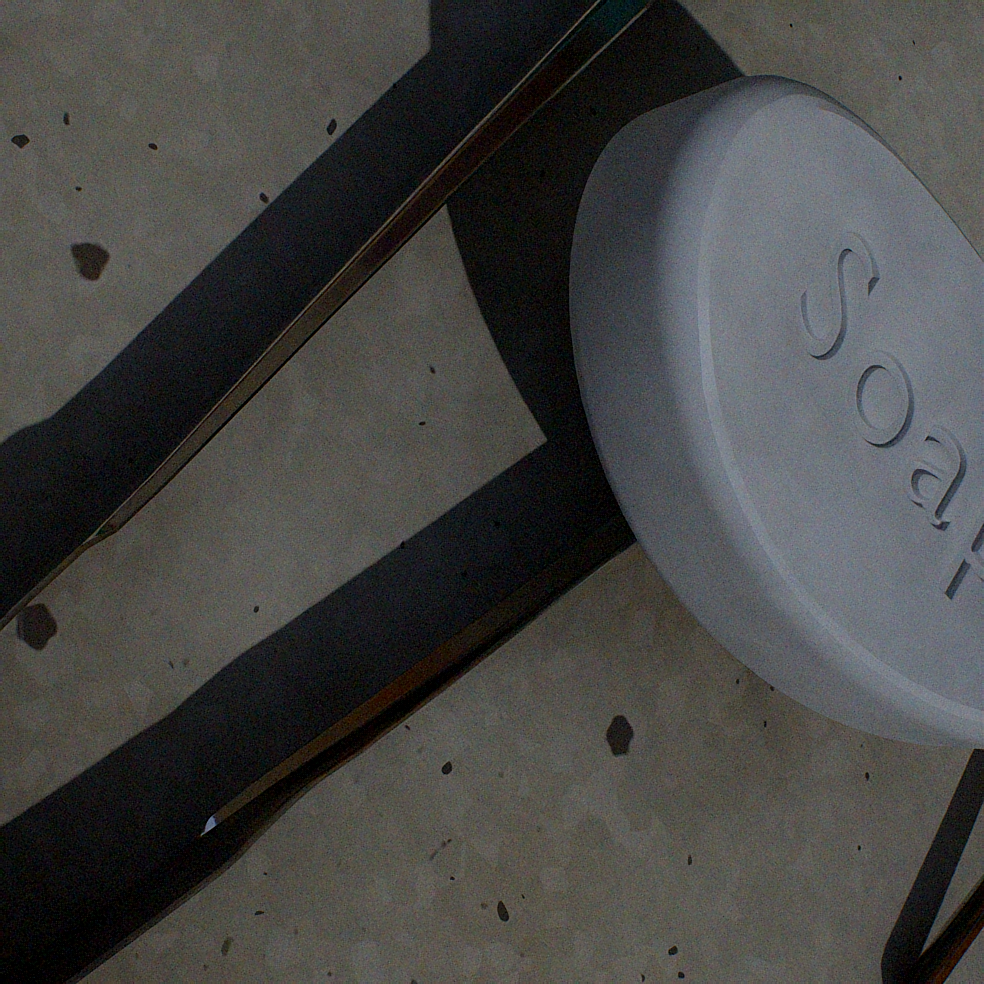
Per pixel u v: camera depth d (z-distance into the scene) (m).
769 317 0.225
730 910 0.269
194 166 0.245
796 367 0.228
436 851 0.249
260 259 0.247
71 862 0.227
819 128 0.227
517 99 0.249
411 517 0.253
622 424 0.232
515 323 0.264
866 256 0.237
